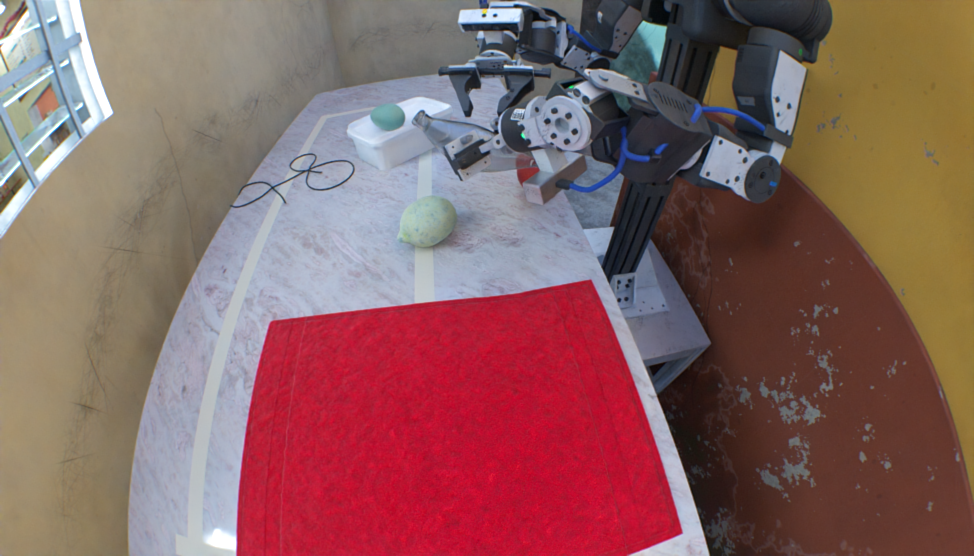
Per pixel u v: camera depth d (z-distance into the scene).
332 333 0.399
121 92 0.318
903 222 0.245
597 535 0.251
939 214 0.173
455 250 0.500
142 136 0.412
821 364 0.414
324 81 1.466
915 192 0.213
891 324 0.270
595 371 0.366
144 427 0.284
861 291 0.330
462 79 0.435
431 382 0.359
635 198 0.598
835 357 0.383
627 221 0.645
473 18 0.376
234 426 0.311
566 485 0.285
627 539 0.246
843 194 0.356
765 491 0.515
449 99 0.936
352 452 0.304
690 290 0.821
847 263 0.356
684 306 0.783
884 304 0.285
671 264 0.901
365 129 0.655
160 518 0.211
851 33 0.229
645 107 0.245
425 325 0.408
